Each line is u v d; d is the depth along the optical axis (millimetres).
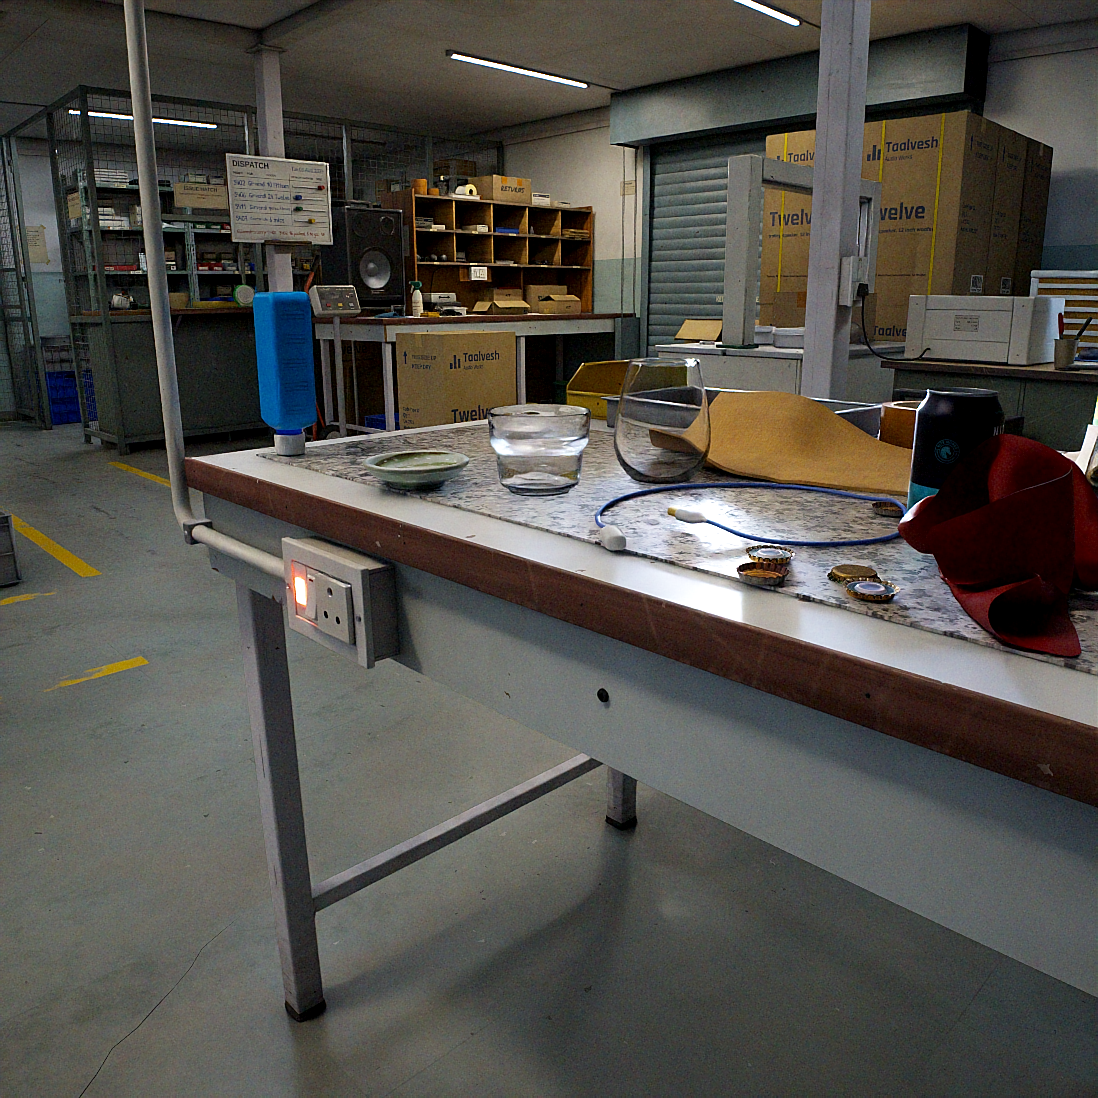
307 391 927
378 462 817
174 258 7703
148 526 3739
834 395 2562
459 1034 1130
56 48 4528
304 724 1982
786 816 479
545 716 613
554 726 608
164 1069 1066
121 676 2231
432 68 5213
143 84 864
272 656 1016
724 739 500
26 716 2007
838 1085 1044
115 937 1298
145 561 3231
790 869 1465
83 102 4937
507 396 4377
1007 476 483
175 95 5718
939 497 503
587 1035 1128
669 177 5992
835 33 2312
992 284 3902
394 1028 1139
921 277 3677
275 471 885
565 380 6582
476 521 681
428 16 4227
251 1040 1115
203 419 5852
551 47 4789
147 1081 1047
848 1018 1148
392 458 832
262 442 5955
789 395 1007
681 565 564
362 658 716
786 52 4848
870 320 3532
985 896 402
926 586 516
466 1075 1067
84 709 2046
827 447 929
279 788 1057
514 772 1780
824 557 575
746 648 463
